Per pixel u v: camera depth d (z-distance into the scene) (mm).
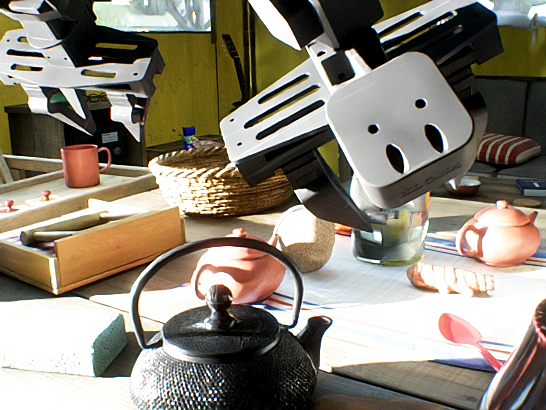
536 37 3526
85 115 598
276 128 344
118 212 856
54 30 464
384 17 4017
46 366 496
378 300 625
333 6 261
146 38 504
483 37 307
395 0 3950
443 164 227
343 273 703
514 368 303
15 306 632
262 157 324
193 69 4178
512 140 3160
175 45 4003
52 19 450
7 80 535
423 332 551
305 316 592
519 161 3031
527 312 584
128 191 1170
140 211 826
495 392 313
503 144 3085
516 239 680
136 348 539
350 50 267
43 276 658
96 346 487
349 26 270
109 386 477
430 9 326
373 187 228
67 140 2911
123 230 708
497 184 2524
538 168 2976
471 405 437
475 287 621
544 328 291
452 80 318
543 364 278
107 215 801
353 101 241
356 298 632
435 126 227
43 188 1223
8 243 695
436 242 800
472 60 314
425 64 236
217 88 4403
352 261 741
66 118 576
